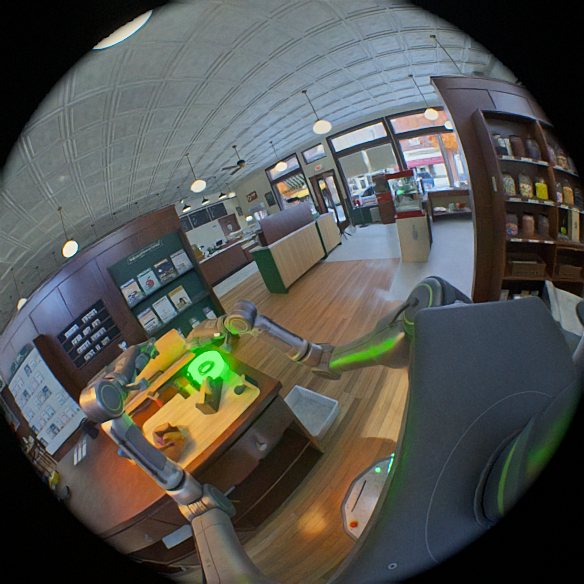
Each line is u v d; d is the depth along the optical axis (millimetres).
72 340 1087
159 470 190
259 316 537
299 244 3604
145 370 633
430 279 239
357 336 1852
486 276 1213
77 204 1867
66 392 769
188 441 409
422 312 163
